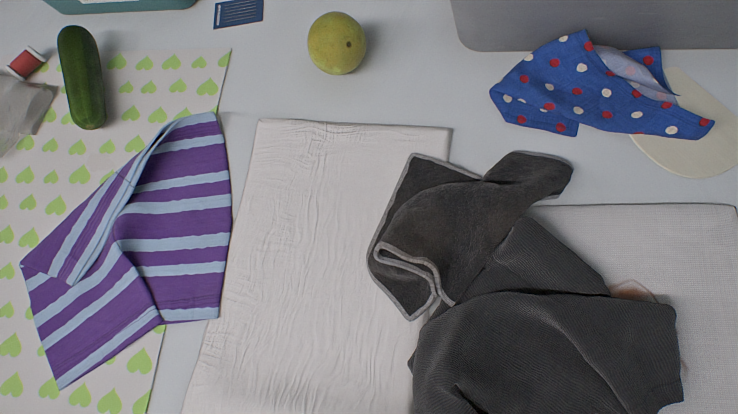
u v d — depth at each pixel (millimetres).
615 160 495
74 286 540
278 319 492
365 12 612
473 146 526
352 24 536
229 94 605
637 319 406
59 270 548
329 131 554
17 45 700
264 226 529
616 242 458
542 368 411
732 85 501
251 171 557
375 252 457
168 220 551
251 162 561
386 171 527
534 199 447
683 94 505
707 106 496
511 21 499
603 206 473
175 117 604
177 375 496
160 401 490
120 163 594
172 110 608
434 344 422
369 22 606
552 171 474
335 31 526
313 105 579
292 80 596
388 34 595
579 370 400
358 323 477
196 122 571
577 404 388
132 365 505
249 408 452
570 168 485
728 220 446
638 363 401
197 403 468
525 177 482
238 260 522
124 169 562
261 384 467
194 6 666
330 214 521
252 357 483
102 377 506
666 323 401
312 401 451
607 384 394
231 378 473
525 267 446
